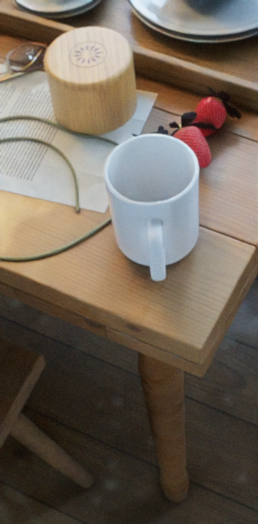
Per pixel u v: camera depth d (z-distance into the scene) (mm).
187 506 1466
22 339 1654
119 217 780
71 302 822
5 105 954
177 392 1147
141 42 999
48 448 1303
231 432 1543
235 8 1005
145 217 762
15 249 844
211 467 1506
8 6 1041
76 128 922
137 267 831
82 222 862
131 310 803
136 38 1003
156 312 802
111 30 918
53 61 891
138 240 792
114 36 911
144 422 1555
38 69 968
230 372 1612
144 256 810
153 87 968
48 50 901
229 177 893
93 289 817
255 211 868
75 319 846
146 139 798
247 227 857
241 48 992
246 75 966
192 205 782
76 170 899
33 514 1458
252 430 1545
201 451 1523
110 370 1616
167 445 1271
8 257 834
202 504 1468
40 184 889
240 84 924
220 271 827
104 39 909
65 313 846
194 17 996
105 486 1487
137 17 1025
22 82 975
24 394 1093
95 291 815
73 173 892
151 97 958
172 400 1155
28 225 860
